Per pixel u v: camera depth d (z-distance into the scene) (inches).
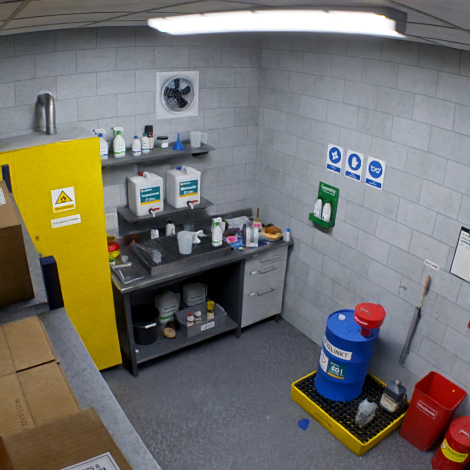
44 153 95.03
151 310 142.47
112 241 131.69
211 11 68.65
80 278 113.35
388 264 118.64
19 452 15.43
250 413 121.50
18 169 92.50
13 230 35.06
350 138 120.21
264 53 141.66
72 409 25.31
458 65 85.66
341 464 103.60
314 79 125.94
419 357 114.54
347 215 128.13
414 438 106.78
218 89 138.92
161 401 124.00
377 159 113.83
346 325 116.21
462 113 88.68
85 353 32.24
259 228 155.25
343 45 113.01
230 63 137.48
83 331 119.97
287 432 114.86
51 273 35.98
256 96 148.82
